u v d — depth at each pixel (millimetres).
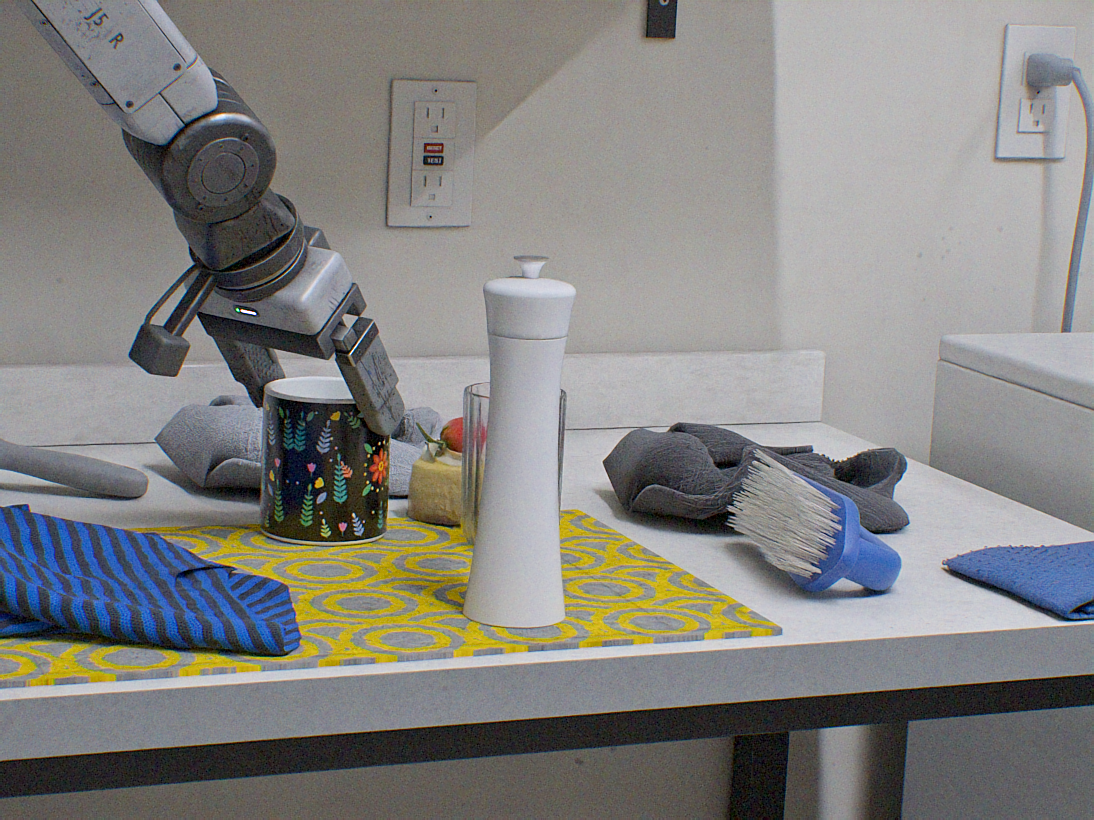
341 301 1520
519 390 1401
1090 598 1508
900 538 1700
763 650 1419
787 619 1480
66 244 1850
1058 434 1870
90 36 1340
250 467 1690
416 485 1663
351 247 1936
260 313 1510
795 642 1431
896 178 2109
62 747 1271
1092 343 2014
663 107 2014
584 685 1380
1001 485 1944
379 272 1948
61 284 1854
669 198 2032
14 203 1830
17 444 1708
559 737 1425
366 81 1915
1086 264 2199
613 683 1386
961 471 1997
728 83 2032
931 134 2114
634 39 1993
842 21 2061
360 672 1332
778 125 2057
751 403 2074
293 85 1893
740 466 1672
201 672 1311
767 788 2109
